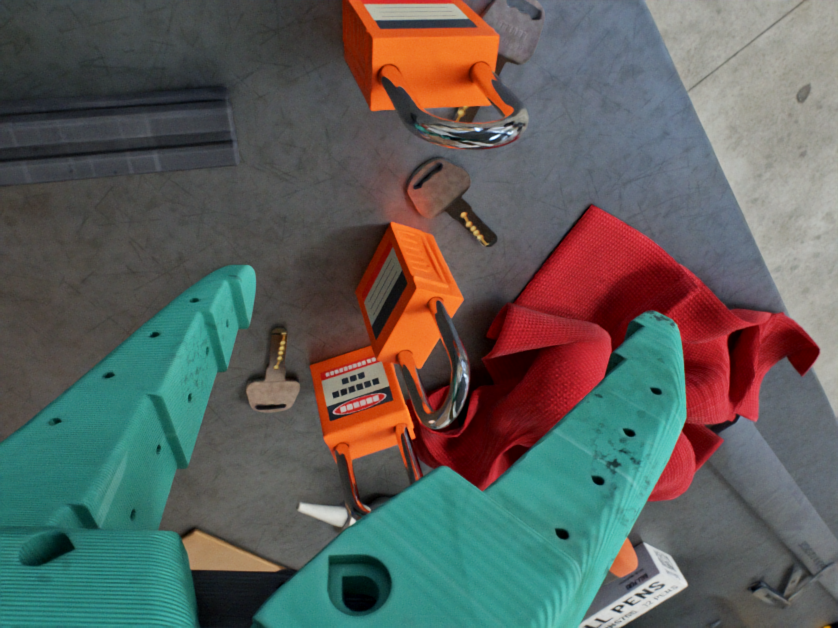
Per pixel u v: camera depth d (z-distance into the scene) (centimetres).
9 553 5.8
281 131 23.6
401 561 5.7
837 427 48.4
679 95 26.7
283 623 5.2
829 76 138.8
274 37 21.5
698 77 131.0
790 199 159.3
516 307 30.9
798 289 182.5
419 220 27.5
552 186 28.1
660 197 30.0
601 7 23.6
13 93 20.6
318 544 41.3
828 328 198.2
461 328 32.2
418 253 26.4
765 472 48.7
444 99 19.5
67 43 20.1
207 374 11.1
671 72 26.0
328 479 37.3
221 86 22.1
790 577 66.5
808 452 49.8
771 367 41.2
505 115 16.7
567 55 24.4
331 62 22.5
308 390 32.3
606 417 8.9
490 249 29.4
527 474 8.0
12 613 5.3
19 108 20.3
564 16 23.4
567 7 23.3
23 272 24.6
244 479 35.4
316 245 27.0
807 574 67.1
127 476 8.5
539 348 32.3
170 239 25.2
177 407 9.7
